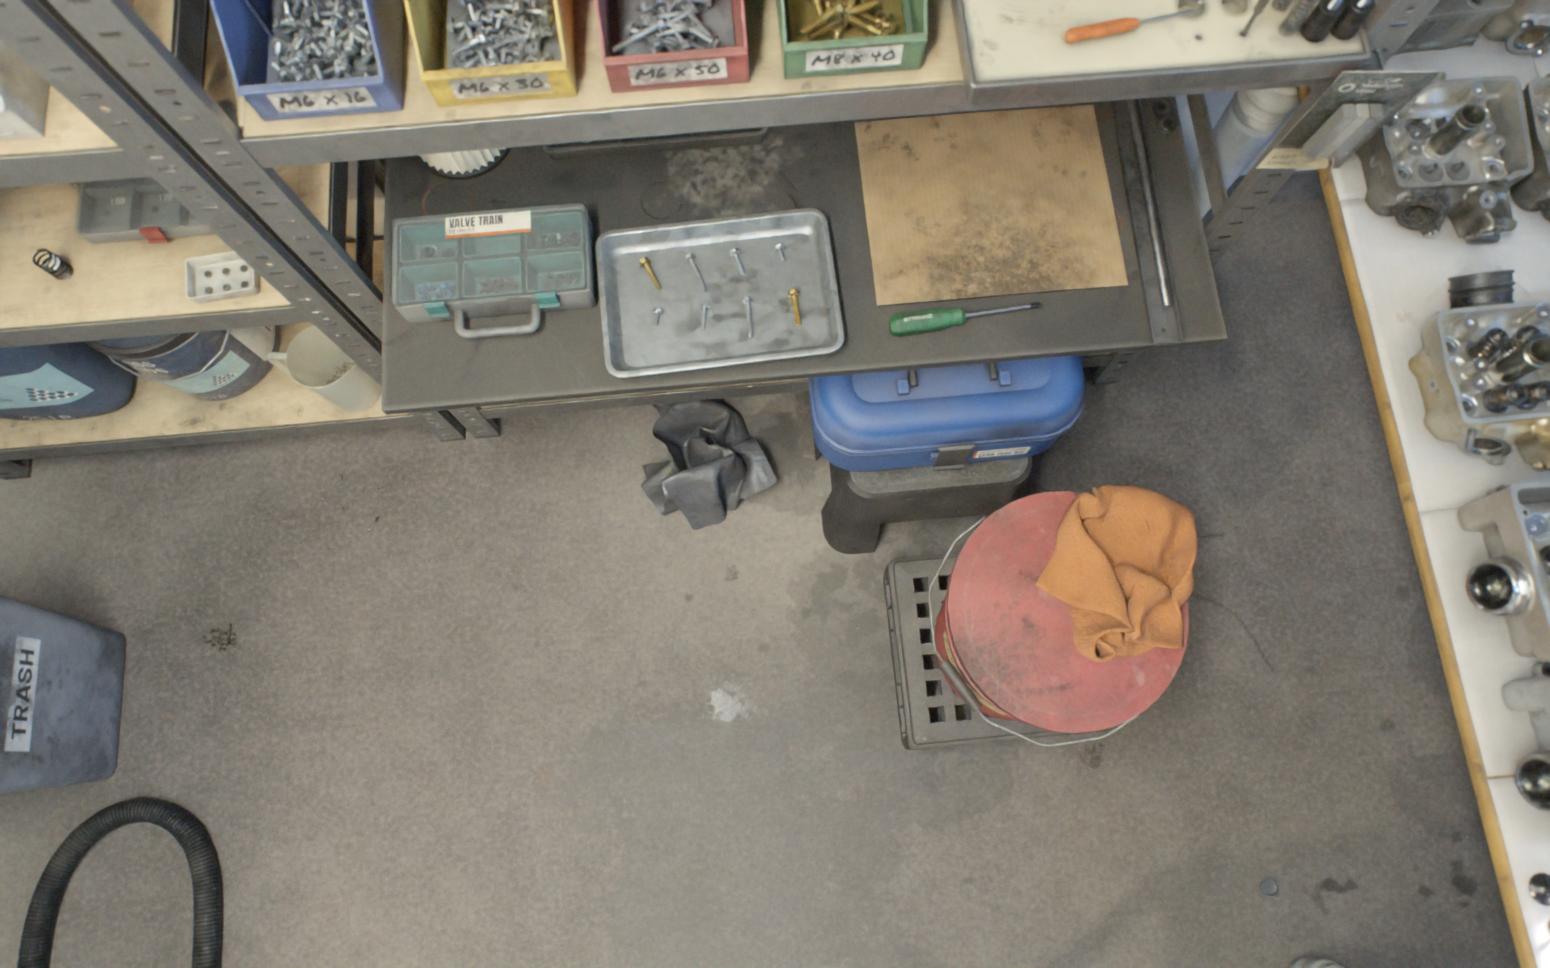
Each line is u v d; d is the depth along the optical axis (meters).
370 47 1.000
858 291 1.361
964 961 1.685
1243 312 1.988
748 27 1.044
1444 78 1.163
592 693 1.794
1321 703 1.796
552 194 1.396
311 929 1.692
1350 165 1.210
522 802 1.746
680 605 1.835
